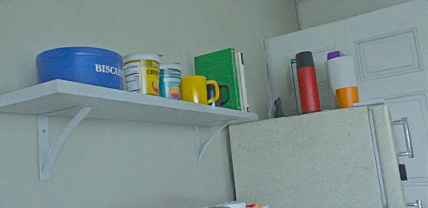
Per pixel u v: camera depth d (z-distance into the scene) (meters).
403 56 1.835
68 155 0.798
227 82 1.262
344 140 1.253
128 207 0.941
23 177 0.697
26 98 0.593
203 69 1.313
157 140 1.097
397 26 1.852
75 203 0.795
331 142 1.273
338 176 1.254
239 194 1.426
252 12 2.101
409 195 1.774
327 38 2.023
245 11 1.995
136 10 1.102
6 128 0.682
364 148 1.221
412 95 1.808
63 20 0.844
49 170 0.743
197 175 1.274
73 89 0.586
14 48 0.722
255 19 2.131
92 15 0.931
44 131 0.748
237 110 1.178
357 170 1.226
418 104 1.787
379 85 1.875
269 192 1.368
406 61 1.826
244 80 1.325
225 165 1.483
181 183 1.177
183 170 1.199
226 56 1.271
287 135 1.351
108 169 0.898
